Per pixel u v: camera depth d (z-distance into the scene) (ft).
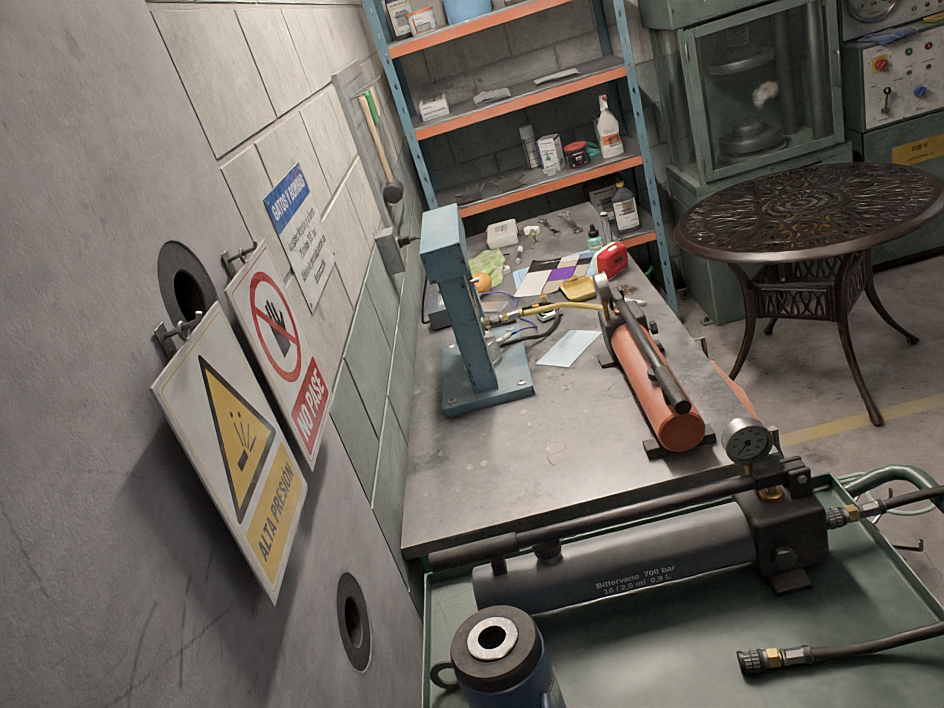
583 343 5.959
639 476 4.290
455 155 11.680
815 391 9.160
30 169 1.850
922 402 8.394
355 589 3.400
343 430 3.894
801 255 7.357
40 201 1.854
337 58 7.129
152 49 2.807
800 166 10.247
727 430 3.288
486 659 2.710
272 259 3.259
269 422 2.708
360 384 4.517
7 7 1.946
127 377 2.021
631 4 10.795
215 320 2.490
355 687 3.049
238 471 2.344
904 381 8.824
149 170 2.500
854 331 10.096
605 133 10.420
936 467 7.459
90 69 2.292
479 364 5.448
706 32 9.369
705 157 10.079
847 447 8.099
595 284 5.224
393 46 9.593
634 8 10.820
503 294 7.447
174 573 1.983
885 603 3.089
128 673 1.689
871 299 9.053
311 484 3.199
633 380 4.757
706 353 5.759
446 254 5.007
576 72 10.044
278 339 3.049
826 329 10.348
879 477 3.622
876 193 8.085
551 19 10.847
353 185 6.115
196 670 1.959
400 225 8.251
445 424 5.477
